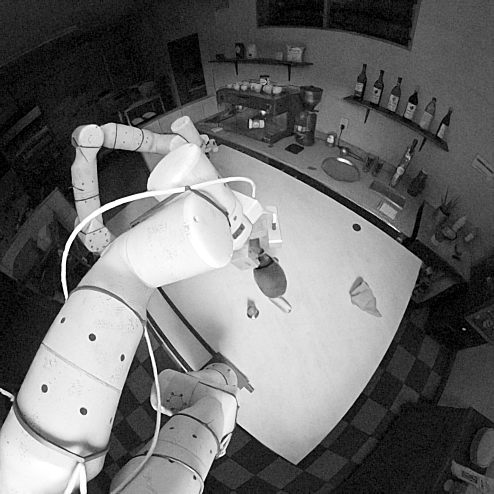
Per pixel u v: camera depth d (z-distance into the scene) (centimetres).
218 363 70.1
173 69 216.7
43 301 119.1
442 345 130.3
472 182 81.9
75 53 148.3
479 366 70.8
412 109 82.2
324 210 115.6
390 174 137.5
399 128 108.0
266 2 87.6
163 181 22.2
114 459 78.5
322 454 95.3
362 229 106.9
